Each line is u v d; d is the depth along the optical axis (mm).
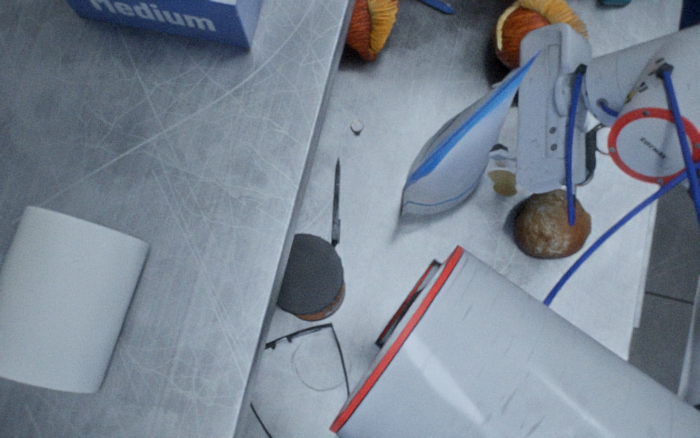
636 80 676
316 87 434
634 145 596
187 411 393
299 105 432
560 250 896
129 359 401
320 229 953
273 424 899
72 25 447
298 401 905
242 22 406
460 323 295
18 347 334
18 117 434
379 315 926
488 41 1008
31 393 398
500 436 283
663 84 592
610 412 289
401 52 1007
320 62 438
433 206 898
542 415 284
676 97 562
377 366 292
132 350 402
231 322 404
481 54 1004
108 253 354
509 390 286
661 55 642
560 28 777
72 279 344
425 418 289
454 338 292
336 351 917
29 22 448
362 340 920
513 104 986
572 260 936
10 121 434
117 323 369
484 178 964
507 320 302
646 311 1802
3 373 332
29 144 430
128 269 367
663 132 573
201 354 400
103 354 362
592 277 931
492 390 286
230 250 413
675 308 1801
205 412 393
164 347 402
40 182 425
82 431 392
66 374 342
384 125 984
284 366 915
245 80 436
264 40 442
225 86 436
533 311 315
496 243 944
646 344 1783
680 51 630
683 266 1824
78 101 436
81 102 436
